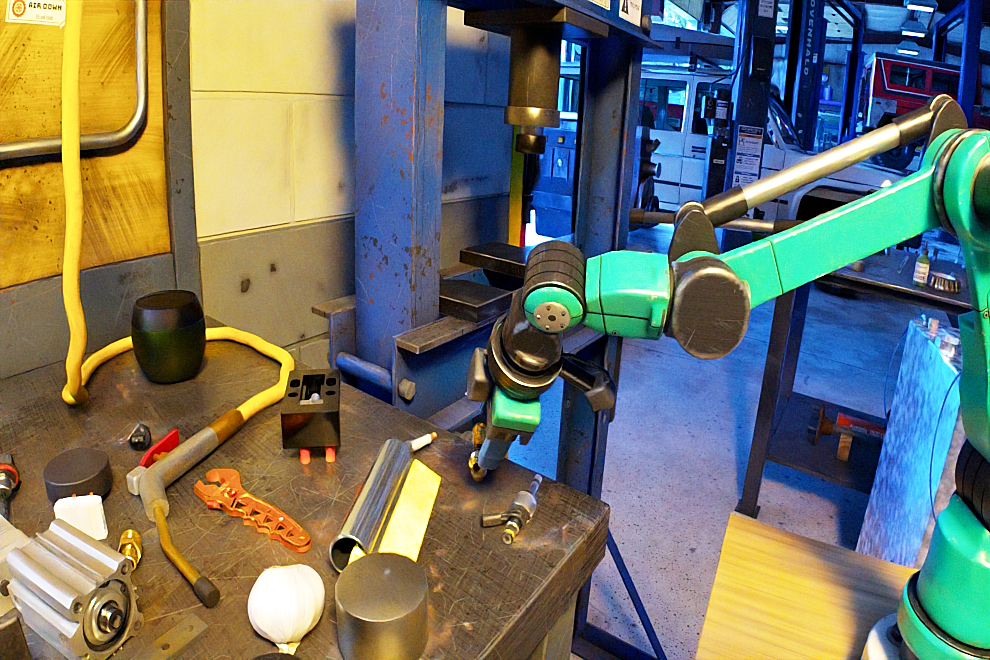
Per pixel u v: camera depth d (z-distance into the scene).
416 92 0.679
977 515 0.383
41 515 0.439
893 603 0.569
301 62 1.012
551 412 2.899
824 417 2.212
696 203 0.401
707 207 0.399
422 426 0.651
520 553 0.471
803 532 2.105
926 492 1.220
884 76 11.007
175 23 0.763
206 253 0.926
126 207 0.769
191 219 0.849
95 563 0.335
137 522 0.454
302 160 1.057
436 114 0.716
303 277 1.108
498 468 0.585
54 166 0.671
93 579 0.318
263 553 0.443
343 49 1.085
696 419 2.924
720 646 0.523
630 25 1.120
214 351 0.793
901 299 1.770
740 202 0.394
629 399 3.091
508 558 0.465
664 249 6.901
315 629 0.381
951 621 0.381
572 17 0.862
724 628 0.543
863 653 0.466
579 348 1.083
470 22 0.941
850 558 0.640
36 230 0.665
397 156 0.710
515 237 1.721
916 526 1.245
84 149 0.687
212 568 0.420
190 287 0.867
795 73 7.528
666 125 7.825
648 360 3.618
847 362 3.822
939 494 1.161
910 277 1.869
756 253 0.370
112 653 0.331
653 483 2.375
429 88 0.696
